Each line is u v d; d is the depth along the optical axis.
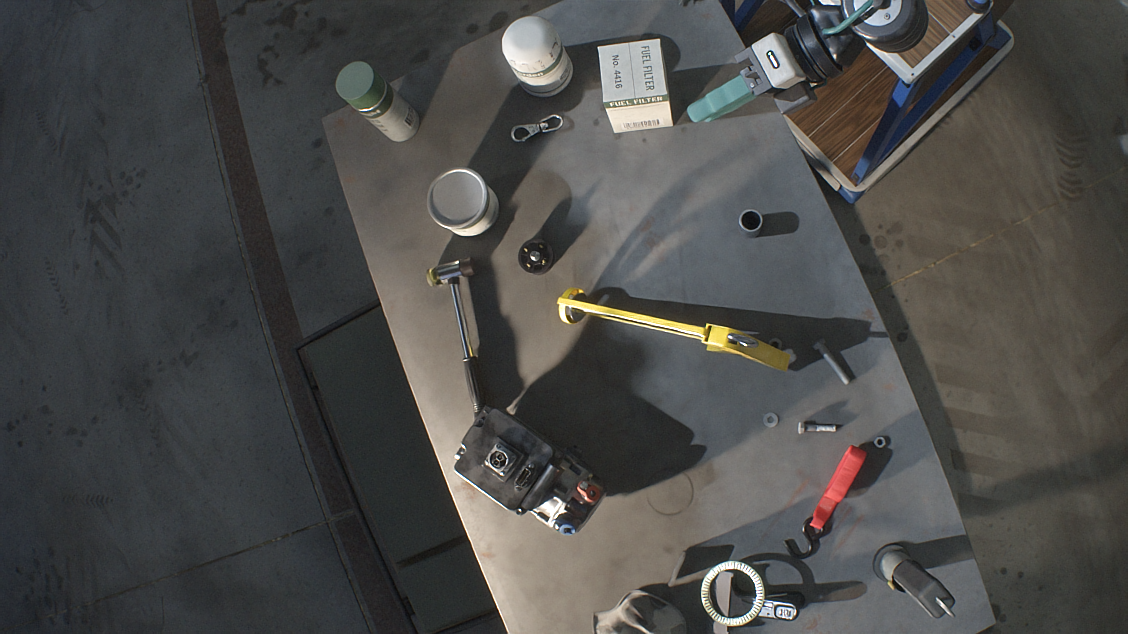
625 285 1.228
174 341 2.326
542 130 1.276
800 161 1.203
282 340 2.247
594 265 1.241
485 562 1.204
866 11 0.669
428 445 2.014
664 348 1.202
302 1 2.422
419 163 1.325
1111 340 1.795
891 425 1.118
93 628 2.251
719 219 1.215
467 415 1.244
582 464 1.136
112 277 2.416
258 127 2.377
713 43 1.259
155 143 2.460
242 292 2.298
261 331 2.266
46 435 2.392
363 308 2.119
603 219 1.249
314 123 2.336
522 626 1.178
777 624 1.105
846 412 1.135
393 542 1.993
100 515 2.300
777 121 1.219
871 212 1.983
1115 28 1.901
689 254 1.216
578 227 1.255
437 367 1.265
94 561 2.282
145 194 2.436
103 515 2.297
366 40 2.347
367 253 1.318
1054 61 1.931
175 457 2.267
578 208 1.260
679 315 1.205
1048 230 1.876
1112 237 1.833
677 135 1.247
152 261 2.388
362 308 2.121
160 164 2.441
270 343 2.254
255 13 2.457
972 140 1.953
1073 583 1.720
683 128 1.246
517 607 1.184
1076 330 1.823
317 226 2.279
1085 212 1.859
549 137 1.287
